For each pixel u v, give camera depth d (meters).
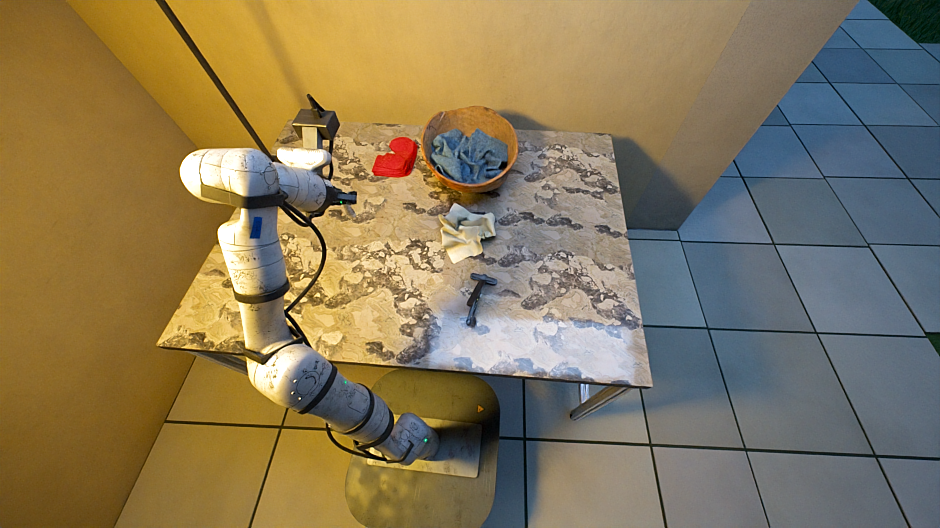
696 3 1.007
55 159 1.060
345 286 0.941
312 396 0.548
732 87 1.215
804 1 0.991
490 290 0.930
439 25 1.087
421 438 0.840
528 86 1.245
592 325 0.875
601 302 0.908
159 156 1.386
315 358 0.552
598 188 1.117
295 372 0.520
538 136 1.253
